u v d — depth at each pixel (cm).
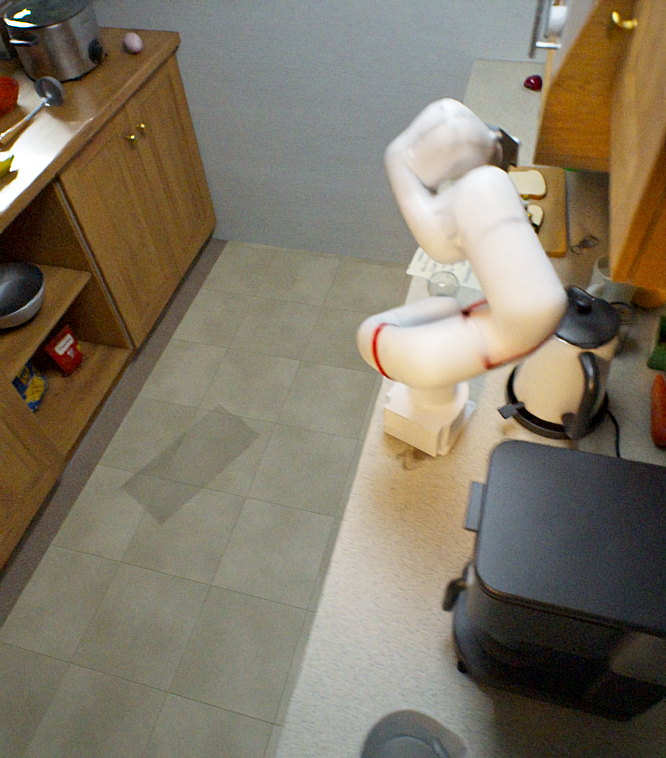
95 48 204.6
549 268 68.7
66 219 193.4
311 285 274.8
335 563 99.5
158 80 224.2
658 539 64.8
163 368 248.7
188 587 191.5
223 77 235.5
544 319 67.5
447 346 73.6
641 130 65.6
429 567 98.3
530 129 177.3
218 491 212.1
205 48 228.7
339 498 208.0
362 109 230.6
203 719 168.2
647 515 66.6
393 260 280.9
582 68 89.6
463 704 85.8
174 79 234.2
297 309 265.8
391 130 233.8
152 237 238.9
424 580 97.0
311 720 85.5
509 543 65.5
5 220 161.9
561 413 108.2
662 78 60.2
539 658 85.0
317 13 209.1
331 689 87.9
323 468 215.6
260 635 181.3
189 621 184.9
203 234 278.2
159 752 163.8
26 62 199.8
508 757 81.6
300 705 86.8
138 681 175.1
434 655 90.0
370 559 99.6
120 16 228.1
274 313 265.0
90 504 211.6
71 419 219.0
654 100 62.0
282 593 188.8
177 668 176.8
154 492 213.2
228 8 215.6
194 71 236.8
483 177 70.6
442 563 98.6
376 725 73.6
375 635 92.2
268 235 289.2
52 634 184.7
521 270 67.7
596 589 61.9
